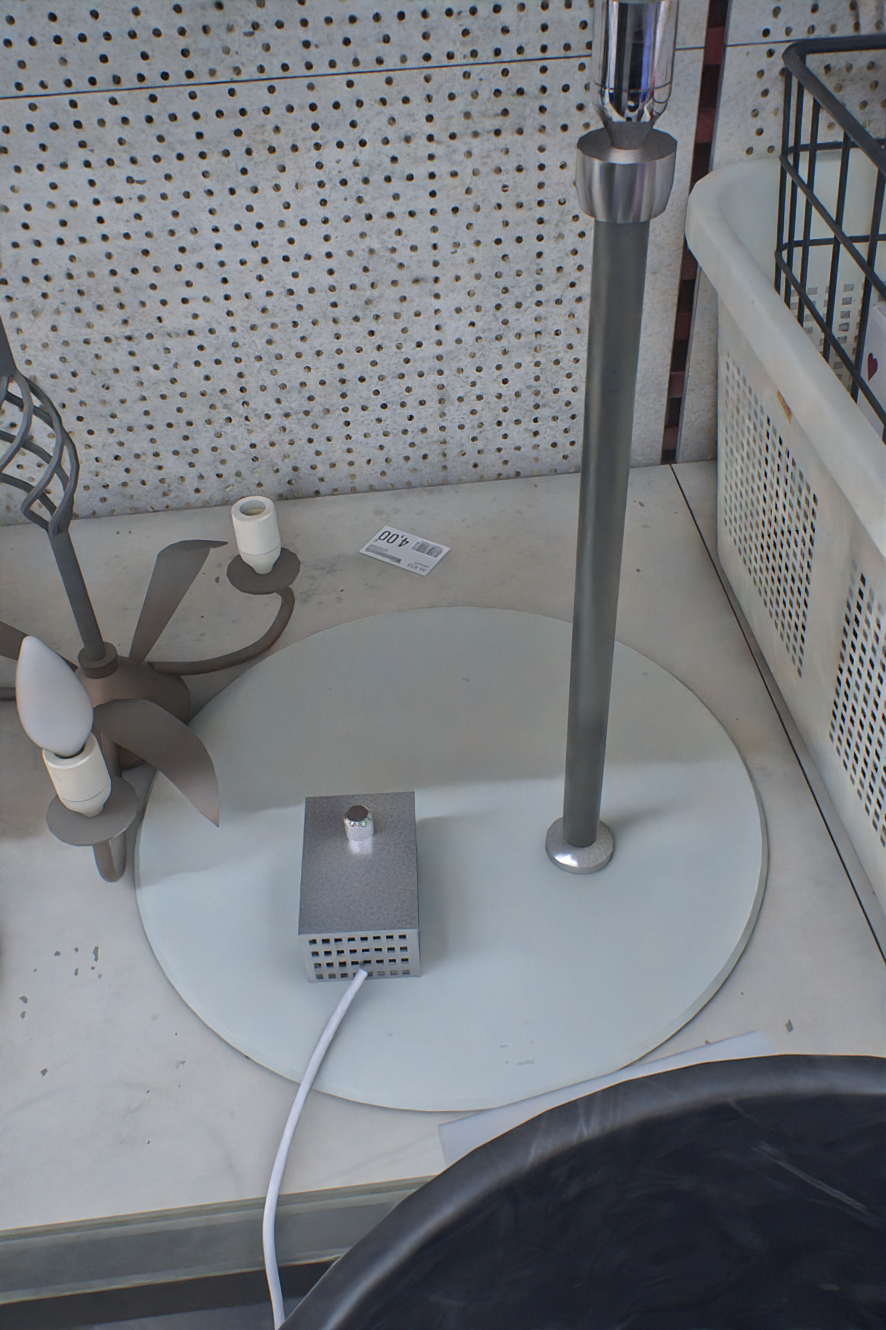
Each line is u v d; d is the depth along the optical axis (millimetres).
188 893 692
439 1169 579
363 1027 627
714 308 908
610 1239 314
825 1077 293
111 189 797
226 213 817
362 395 925
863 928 669
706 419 976
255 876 699
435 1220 272
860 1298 342
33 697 581
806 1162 308
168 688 779
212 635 862
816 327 834
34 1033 639
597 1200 301
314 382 912
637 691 798
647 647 838
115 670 751
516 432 964
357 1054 616
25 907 697
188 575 779
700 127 819
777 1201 318
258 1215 575
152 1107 607
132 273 931
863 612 607
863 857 682
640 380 944
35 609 889
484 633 844
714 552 911
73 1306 681
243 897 689
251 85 763
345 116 782
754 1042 321
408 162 807
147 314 860
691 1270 335
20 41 731
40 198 796
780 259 748
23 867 718
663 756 756
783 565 729
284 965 656
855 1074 293
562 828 695
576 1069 606
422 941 664
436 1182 278
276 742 775
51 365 879
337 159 801
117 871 679
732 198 756
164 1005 648
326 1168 581
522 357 918
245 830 724
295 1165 583
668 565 902
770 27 774
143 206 807
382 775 752
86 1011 647
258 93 767
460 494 976
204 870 703
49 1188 579
